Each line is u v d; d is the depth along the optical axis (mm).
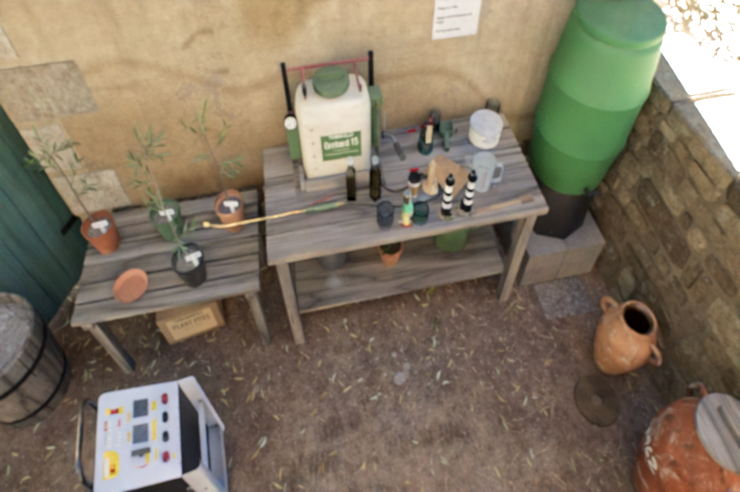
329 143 2116
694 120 2082
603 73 1997
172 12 1912
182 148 2366
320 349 2650
